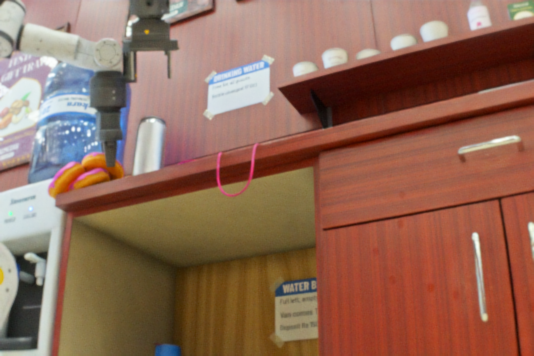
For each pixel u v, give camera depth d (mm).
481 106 963
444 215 942
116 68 1391
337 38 1759
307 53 1789
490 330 841
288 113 1735
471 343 846
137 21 1281
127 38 2189
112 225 1393
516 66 1463
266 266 1563
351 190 1036
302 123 1699
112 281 1435
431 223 948
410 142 1019
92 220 1366
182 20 2098
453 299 885
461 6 1605
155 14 1261
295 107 1679
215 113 1862
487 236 897
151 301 1557
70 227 1346
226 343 1529
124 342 1426
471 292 876
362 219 1006
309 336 1429
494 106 955
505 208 900
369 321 933
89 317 1337
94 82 1381
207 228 1405
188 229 1412
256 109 1795
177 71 2016
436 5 1644
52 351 1233
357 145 1065
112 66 1374
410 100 1569
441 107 996
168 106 1970
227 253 1568
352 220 1014
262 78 1829
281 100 1765
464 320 865
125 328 1441
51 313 1314
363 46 1705
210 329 1566
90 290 1359
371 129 1043
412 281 926
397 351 893
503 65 1481
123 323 1439
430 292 906
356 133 1054
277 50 1847
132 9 1267
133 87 2088
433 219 949
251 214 1326
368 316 937
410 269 935
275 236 1451
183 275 1671
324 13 1820
